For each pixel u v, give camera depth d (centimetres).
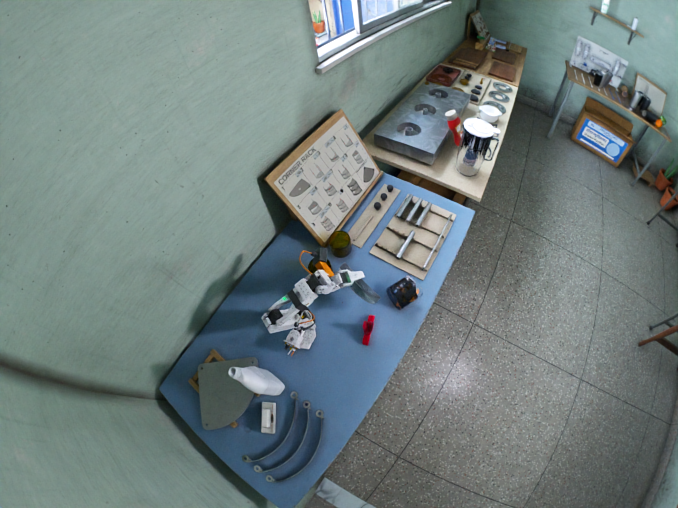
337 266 98.3
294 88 80.7
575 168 203.4
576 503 72.3
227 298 96.6
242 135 73.3
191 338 90.7
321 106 96.8
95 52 29.6
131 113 43.2
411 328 83.4
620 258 150.2
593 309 137.0
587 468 83.6
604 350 120.7
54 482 18.2
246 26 54.2
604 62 148.1
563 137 228.1
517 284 157.7
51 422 30.5
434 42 157.4
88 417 44.0
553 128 216.0
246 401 74.2
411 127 119.8
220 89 59.3
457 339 146.8
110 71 34.5
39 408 30.1
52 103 27.2
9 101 18.9
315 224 98.6
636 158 179.8
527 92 251.9
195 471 59.7
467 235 181.8
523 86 249.6
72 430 34.9
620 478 67.8
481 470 104.1
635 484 58.0
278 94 76.5
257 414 74.0
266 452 67.2
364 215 108.0
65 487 19.6
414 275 92.3
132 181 50.8
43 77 23.0
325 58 86.0
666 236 147.2
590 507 65.8
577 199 184.9
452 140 125.7
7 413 19.6
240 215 88.3
